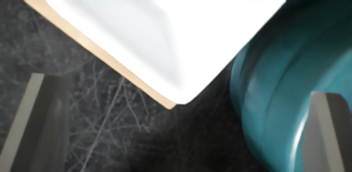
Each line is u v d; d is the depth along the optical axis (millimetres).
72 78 359
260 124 372
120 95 377
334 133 194
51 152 191
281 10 393
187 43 332
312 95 211
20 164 177
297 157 359
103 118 378
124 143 392
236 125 425
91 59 359
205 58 329
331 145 190
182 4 336
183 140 411
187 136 411
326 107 205
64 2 279
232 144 430
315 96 209
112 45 297
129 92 378
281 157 363
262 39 386
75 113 369
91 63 360
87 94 367
